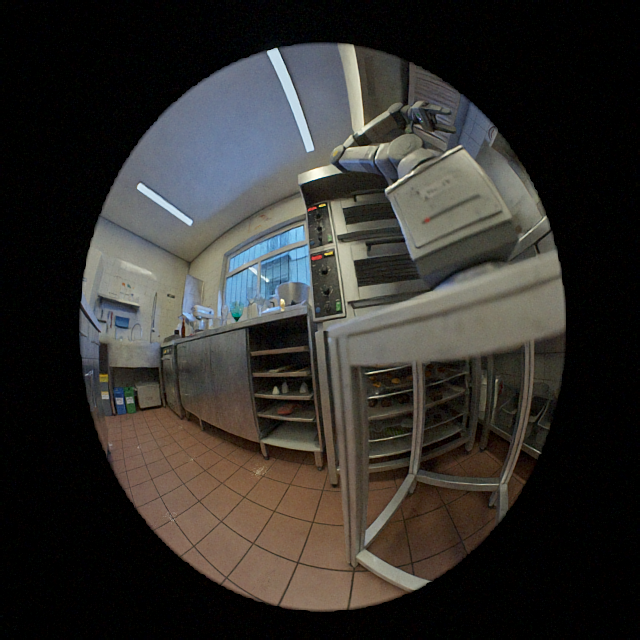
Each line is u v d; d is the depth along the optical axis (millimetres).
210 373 863
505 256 84
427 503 265
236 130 600
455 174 96
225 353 886
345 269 626
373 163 287
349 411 189
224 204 1498
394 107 148
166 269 1696
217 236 2043
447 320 95
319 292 642
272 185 1492
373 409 671
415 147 157
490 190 56
